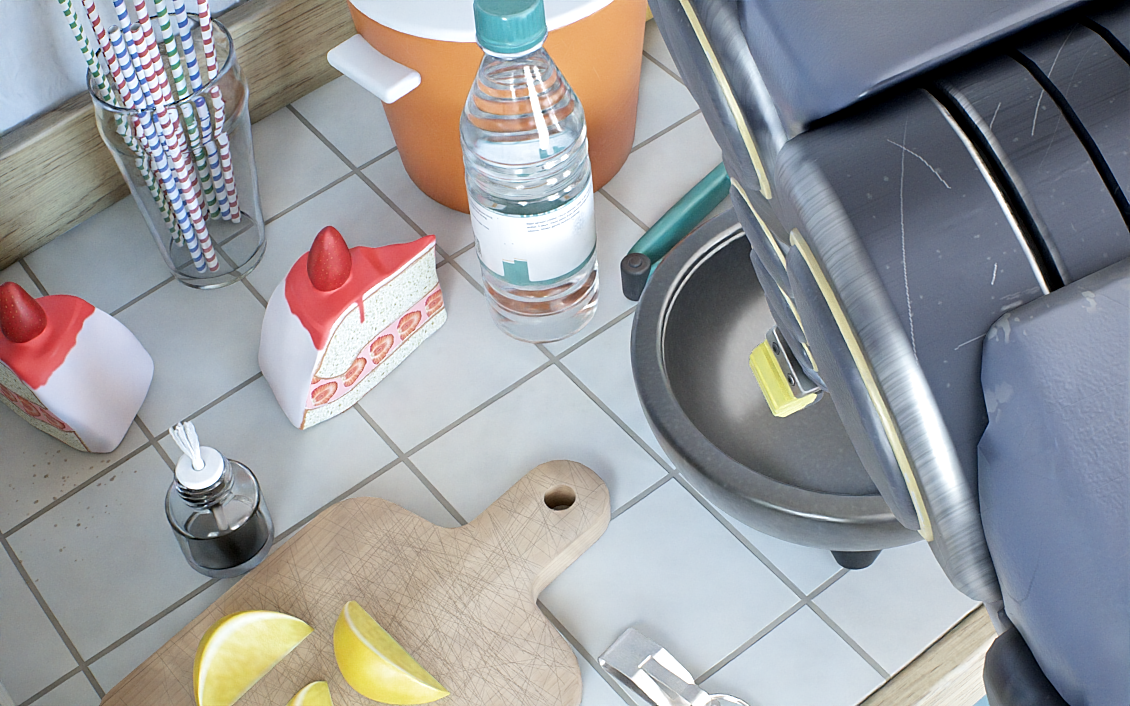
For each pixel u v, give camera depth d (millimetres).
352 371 881
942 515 152
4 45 904
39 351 848
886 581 811
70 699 789
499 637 782
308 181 1009
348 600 799
